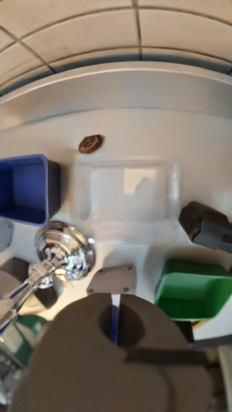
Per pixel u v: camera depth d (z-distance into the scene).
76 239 0.230
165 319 0.064
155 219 0.211
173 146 0.182
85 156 0.210
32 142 0.221
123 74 0.101
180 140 0.178
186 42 0.063
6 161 0.191
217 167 0.174
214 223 0.134
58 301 0.300
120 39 0.074
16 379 0.866
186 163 0.184
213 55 0.067
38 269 0.177
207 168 0.178
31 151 0.225
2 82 0.111
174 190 0.196
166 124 0.176
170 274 0.173
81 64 0.113
